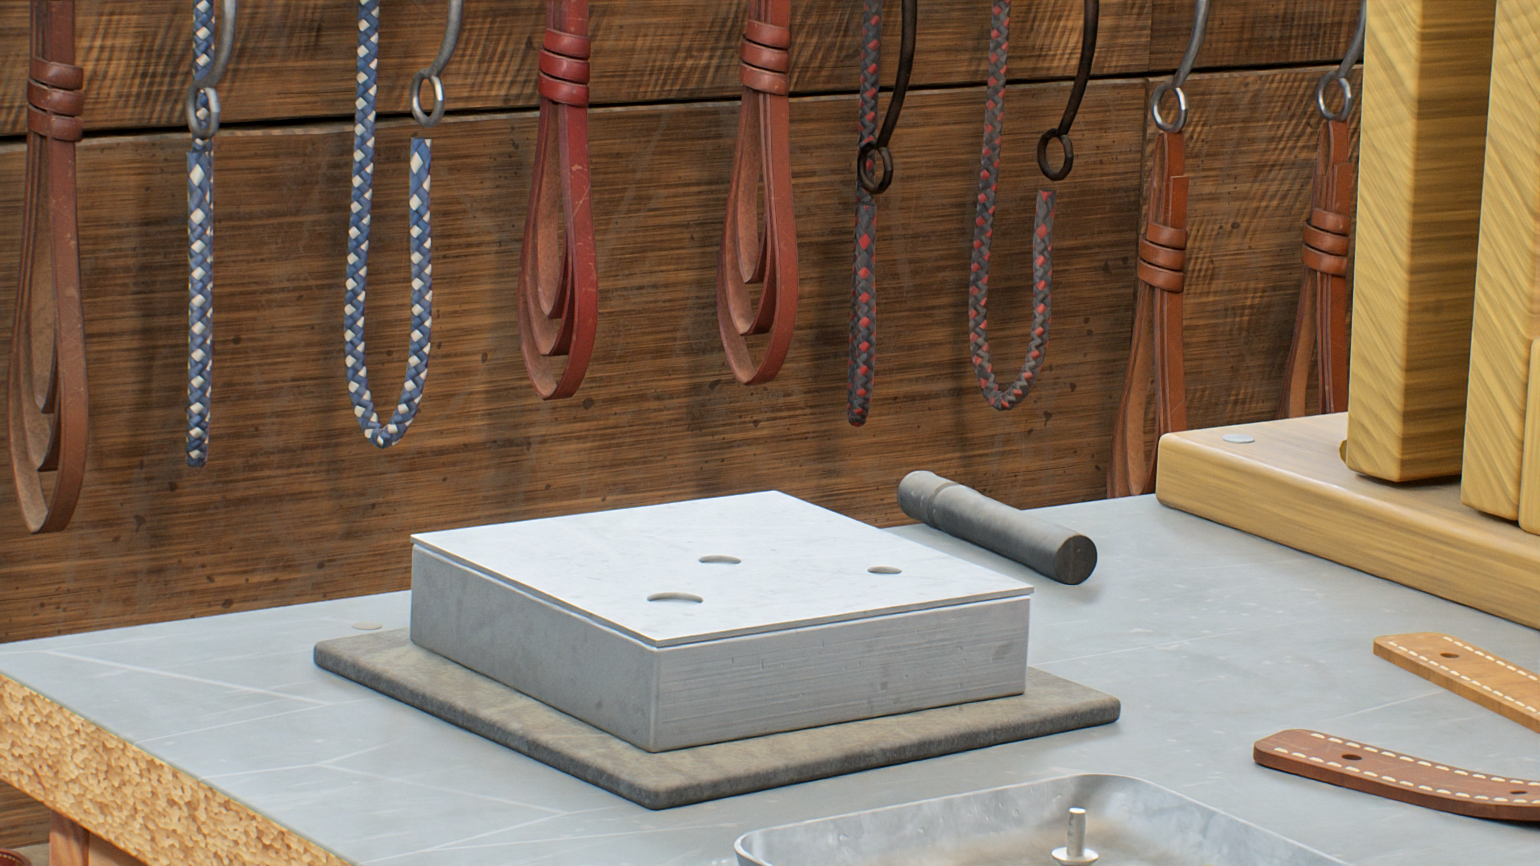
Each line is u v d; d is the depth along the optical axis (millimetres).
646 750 941
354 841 892
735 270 2544
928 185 2691
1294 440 1206
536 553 1001
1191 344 2838
